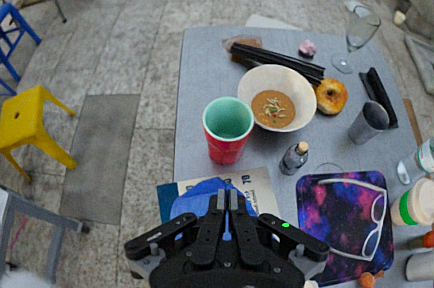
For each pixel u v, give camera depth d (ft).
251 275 0.303
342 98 1.768
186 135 1.723
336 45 2.134
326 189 1.579
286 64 1.755
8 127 2.534
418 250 1.387
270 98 1.785
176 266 0.427
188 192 1.508
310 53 2.001
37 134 2.573
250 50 1.888
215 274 0.303
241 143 1.352
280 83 1.778
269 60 1.876
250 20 3.240
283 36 2.136
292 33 2.161
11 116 2.600
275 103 1.758
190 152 1.675
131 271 0.472
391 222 1.477
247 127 1.446
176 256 0.455
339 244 1.432
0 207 1.463
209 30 2.136
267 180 1.603
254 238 0.481
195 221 0.580
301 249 0.466
